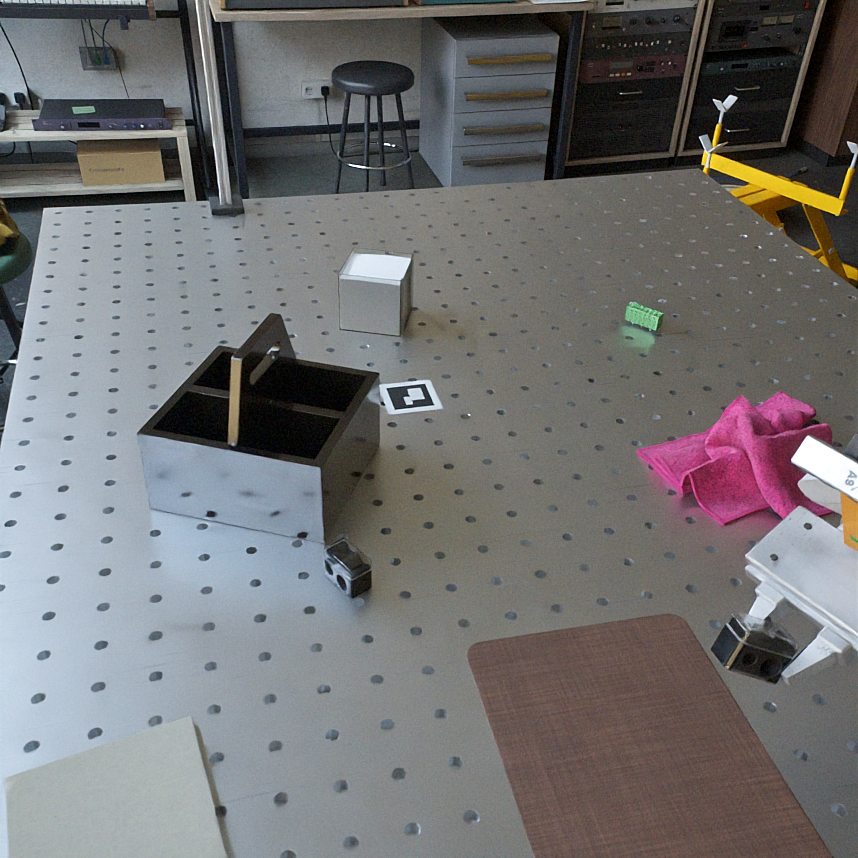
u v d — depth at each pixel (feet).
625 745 2.878
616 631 3.236
